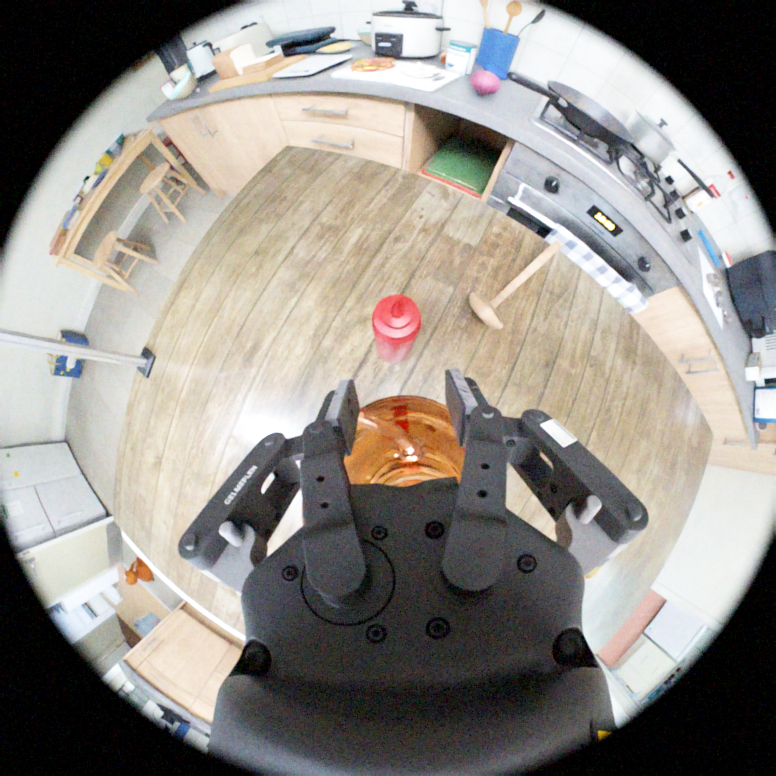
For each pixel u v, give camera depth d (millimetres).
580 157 285
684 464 406
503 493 51
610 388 415
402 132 459
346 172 436
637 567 388
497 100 293
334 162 438
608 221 371
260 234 426
